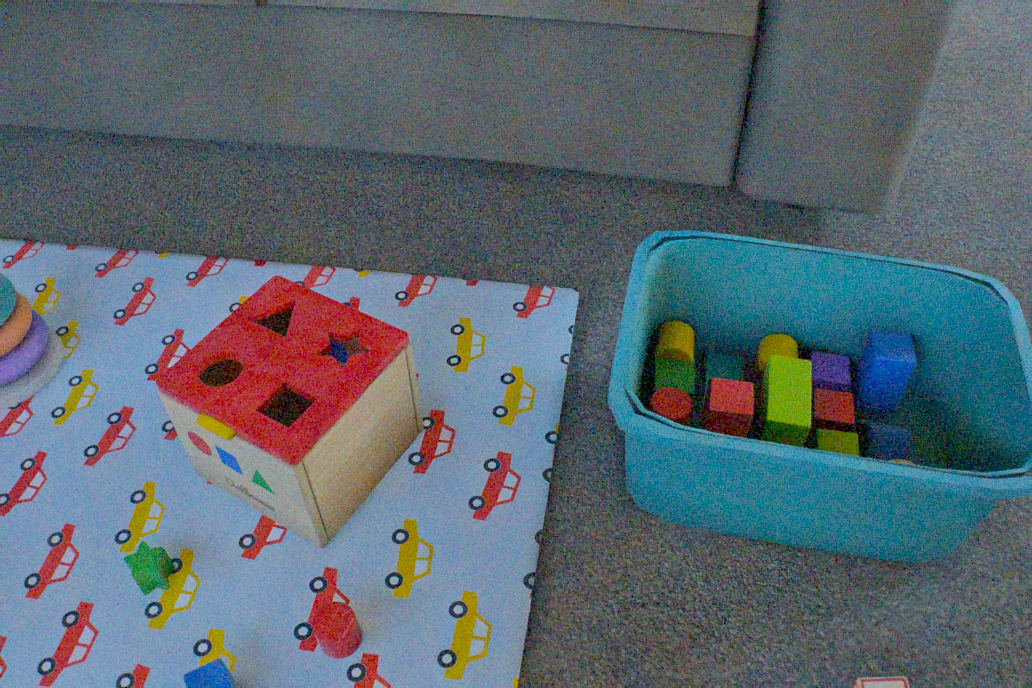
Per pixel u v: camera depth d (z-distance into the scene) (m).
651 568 0.748
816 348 0.881
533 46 0.987
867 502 0.680
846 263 0.806
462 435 0.848
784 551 0.754
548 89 1.023
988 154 1.178
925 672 0.670
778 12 0.885
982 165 1.159
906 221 1.074
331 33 1.028
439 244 1.064
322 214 1.113
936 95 1.291
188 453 0.795
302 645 0.701
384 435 0.786
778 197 1.035
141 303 0.995
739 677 0.676
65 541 0.773
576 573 0.747
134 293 1.007
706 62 0.955
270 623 0.715
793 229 1.067
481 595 0.725
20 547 0.769
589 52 0.979
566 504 0.797
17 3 1.077
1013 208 1.090
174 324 0.971
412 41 1.015
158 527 0.783
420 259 1.045
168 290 1.007
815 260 0.812
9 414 0.883
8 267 1.047
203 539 0.774
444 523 0.778
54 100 1.185
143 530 0.781
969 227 1.064
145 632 0.710
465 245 1.061
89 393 0.901
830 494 0.684
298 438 0.681
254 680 0.680
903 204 1.099
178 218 1.118
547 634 0.708
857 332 0.855
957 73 1.339
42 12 1.080
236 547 0.767
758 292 0.853
